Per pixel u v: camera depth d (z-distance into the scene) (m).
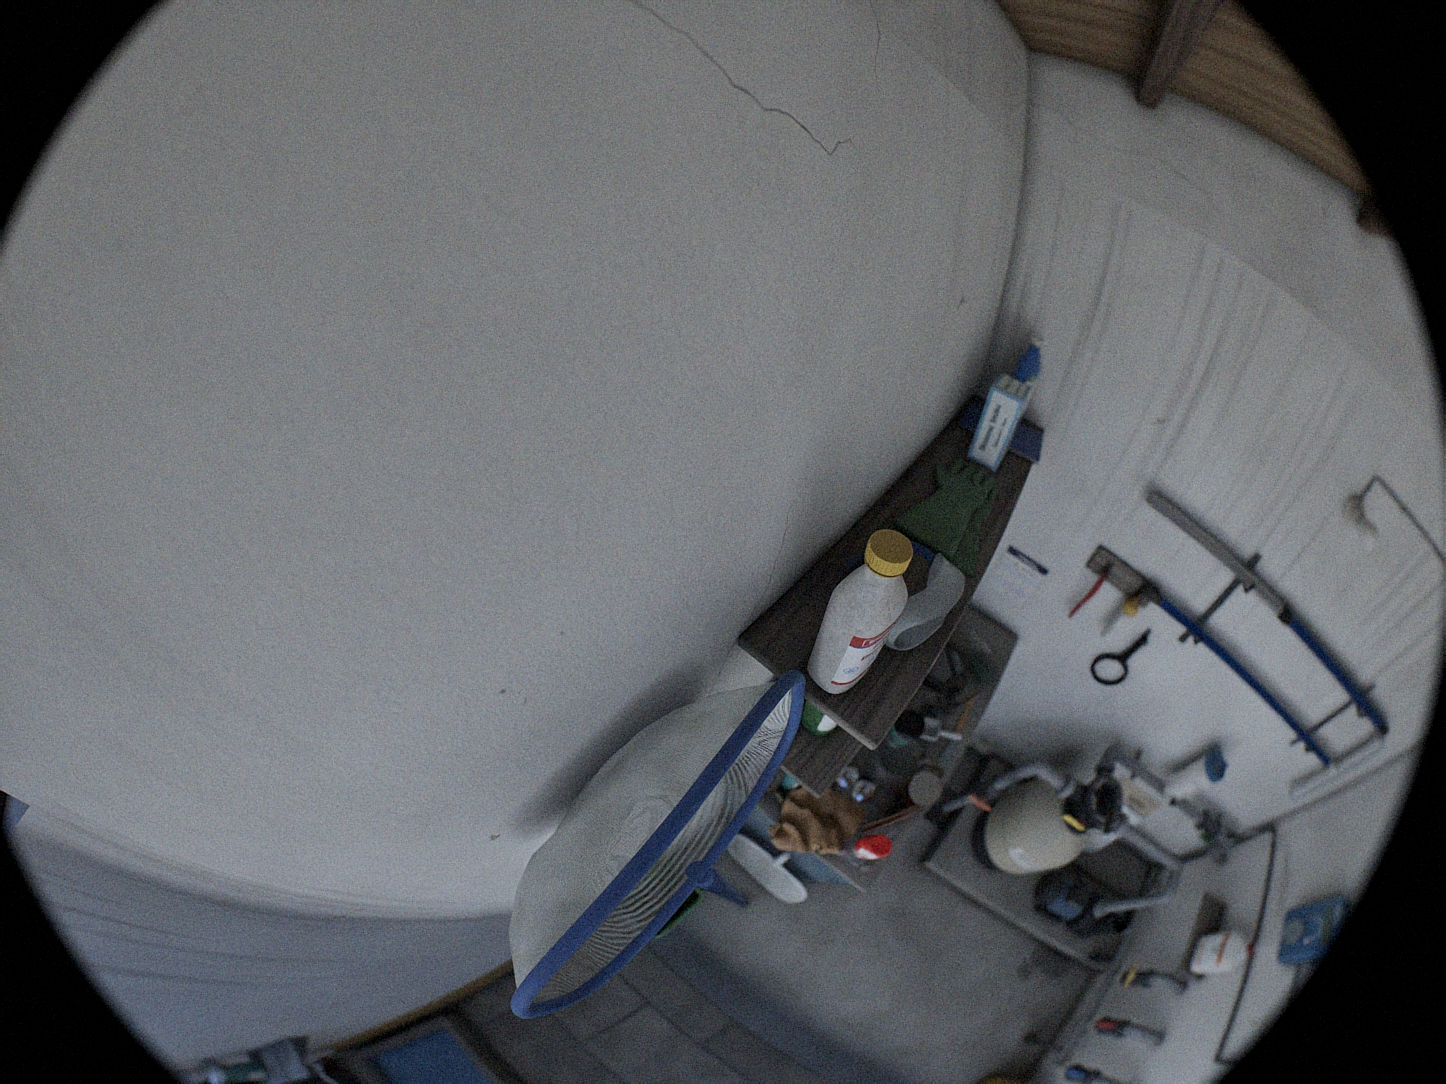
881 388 0.481
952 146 0.319
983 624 1.317
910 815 0.920
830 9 0.132
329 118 0.059
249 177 0.051
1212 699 0.627
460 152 0.102
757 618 0.560
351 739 0.189
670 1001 1.045
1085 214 0.512
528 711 0.308
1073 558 0.984
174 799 0.084
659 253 0.192
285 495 0.120
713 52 0.128
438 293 0.132
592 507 0.254
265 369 0.094
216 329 0.071
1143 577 0.790
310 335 0.102
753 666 0.669
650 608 0.358
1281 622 0.364
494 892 0.460
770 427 0.348
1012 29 0.245
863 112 0.213
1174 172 0.267
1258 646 0.460
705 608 0.433
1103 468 0.801
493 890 0.453
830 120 0.202
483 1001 0.945
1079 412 0.795
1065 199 0.527
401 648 0.196
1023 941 0.959
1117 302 0.572
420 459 0.162
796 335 0.308
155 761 0.075
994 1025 0.674
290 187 0.065
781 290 0.269
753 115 0.169
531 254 0.149
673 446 0.278
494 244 0.136
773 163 0.200
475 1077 0.592
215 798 0.111
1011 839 1.047
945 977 0.954
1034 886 1.093
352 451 0.136
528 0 0.067
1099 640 0.991
